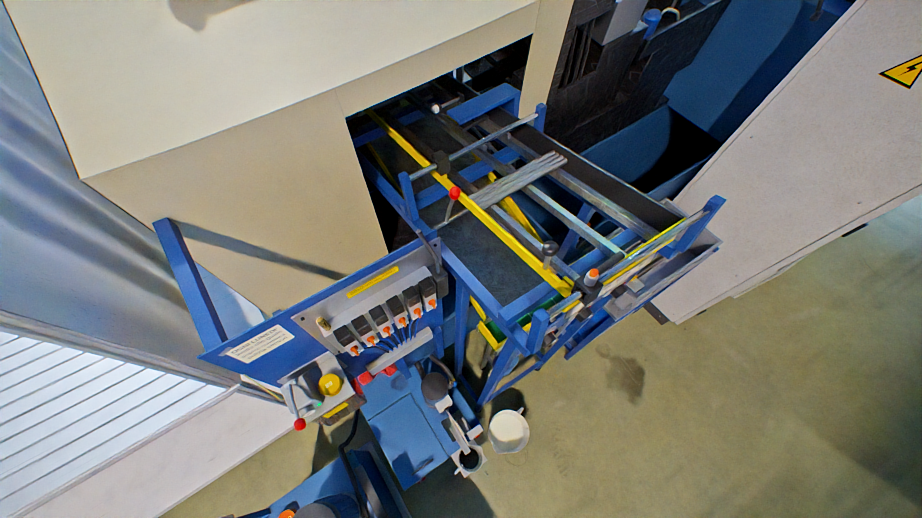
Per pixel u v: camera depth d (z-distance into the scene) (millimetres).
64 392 1036
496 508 1688
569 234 1054
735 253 1479
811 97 1078
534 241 764
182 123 647
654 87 1426
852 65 994
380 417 1514
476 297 773
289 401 739
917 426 1853
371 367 1024
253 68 713
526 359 1992
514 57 1299
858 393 1916
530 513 1679
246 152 694
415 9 797
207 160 667
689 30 1261
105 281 737
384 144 1259
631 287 1228
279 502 1323
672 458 1779
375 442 1813
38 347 1091
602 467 1761
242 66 715
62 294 613
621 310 1396
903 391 1922
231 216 783
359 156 1111
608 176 807
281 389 750
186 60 719
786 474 1755
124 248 915
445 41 752
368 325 682
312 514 1018
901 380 1945
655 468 1760
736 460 1778
